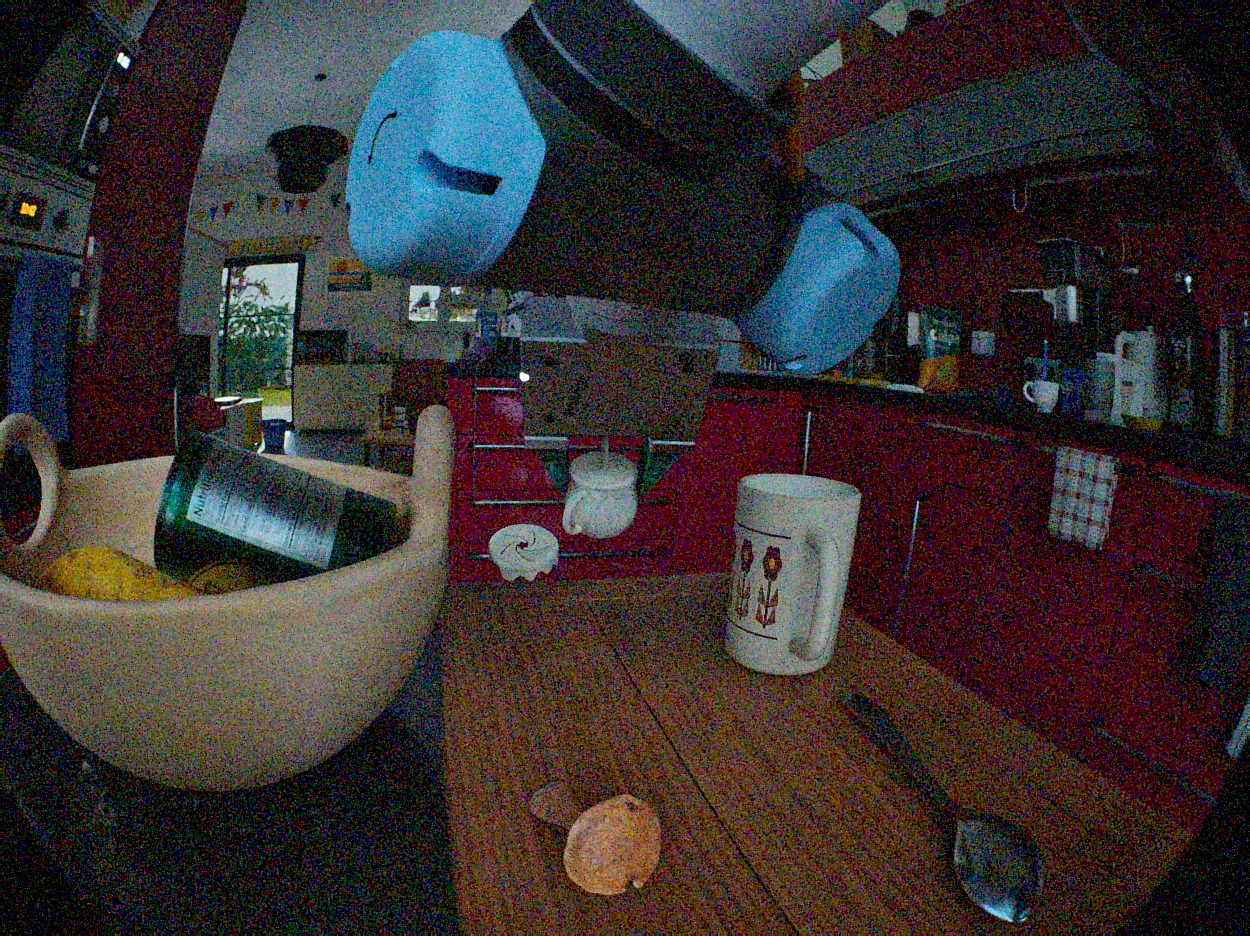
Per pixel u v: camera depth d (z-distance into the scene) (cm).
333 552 24.6
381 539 26.0
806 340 19.7
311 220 661.2
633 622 41.6
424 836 19.0
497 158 11.1
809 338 19.7
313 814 18.7
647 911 16.4
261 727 15.4
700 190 13.7
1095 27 9.9
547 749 26.3
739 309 20.0
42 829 8.2
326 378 659.9
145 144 100.0
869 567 148.7
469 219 11.7
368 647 18.2
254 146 535.5
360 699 18.9
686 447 41.6
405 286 711.9
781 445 183.1
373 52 371.1
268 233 648.2
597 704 30.7
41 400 69.2
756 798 22.9
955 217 170.2
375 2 293.5
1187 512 59.4
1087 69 81.5
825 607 29.1
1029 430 100.0
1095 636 77.6
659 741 27.5
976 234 169.5
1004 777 21.5
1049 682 86.9
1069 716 79.8
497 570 167.3
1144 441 68.5
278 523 23.7
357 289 691.8
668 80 9.8
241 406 506.7
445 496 22.3
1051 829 16.6
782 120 11.2
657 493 175.3
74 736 12.9
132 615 12.0
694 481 177.6
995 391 126.9
